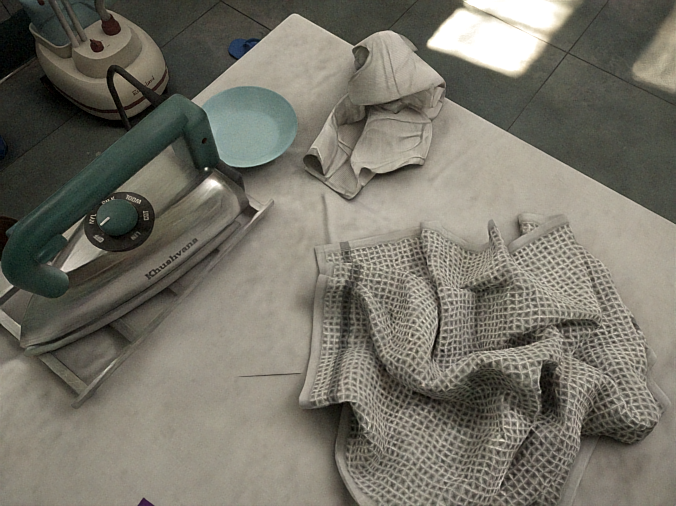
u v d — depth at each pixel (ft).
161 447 1.497
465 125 2.046
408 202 1.883
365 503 1.374
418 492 1.376
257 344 1.637
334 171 1.923
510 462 1.387
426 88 1.866
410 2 6.289
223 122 2.006
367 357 1.548
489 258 1.675
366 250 1.781
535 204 1.893
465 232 1.834
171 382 1.578
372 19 6.146
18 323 1.648
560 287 1.670
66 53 4.924
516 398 1.403
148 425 1.523
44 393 1.556
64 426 1.517
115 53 4.757
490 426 1.430
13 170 5.085
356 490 1.409
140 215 1.540
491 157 1.981
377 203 1.878
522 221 1.809
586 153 5.359
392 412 1.532
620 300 1.662
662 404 1.553
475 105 5.607
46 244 1.285
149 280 1.588
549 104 5.637
